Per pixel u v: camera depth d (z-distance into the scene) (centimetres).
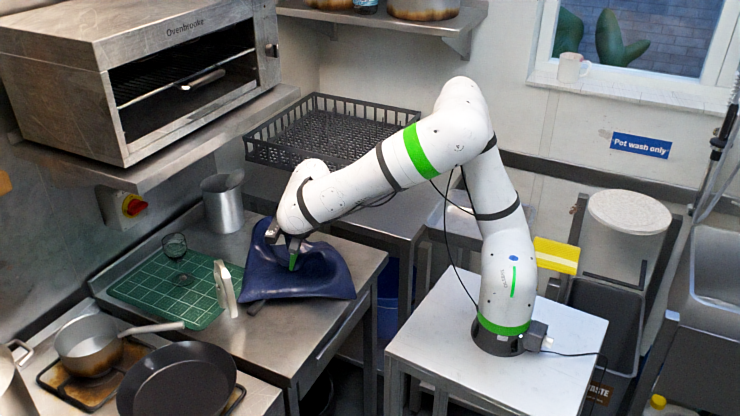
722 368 155.9
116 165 117.4
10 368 108.0
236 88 150.0
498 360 138.7
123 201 153.8
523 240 139.9
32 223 138.7
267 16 147.3
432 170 117.1
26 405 111.6
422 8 182.7
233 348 142.7
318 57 243.0
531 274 130.4
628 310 210.1
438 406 200.6
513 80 210.2
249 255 170.5
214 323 150.2
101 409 129.2
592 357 139.7
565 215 227.7
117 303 156.4
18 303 140.3
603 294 211.7
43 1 127.8
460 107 114.3
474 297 158.4
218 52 153.0
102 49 104.8
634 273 226.6
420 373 139.0
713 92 193.2
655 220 188.8
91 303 153.8
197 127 133.4
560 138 213.0
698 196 192.7
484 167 136.4
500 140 224.4
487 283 133.1
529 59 204.5
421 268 189.7
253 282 156.6
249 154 208.2
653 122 195.3
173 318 151.1
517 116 216.4
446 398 198.9
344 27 230.6
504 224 142.6
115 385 135.1
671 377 164.8
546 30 207.8
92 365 130.2
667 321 158.4
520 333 137.6
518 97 212.5
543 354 140.5
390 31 222.5
